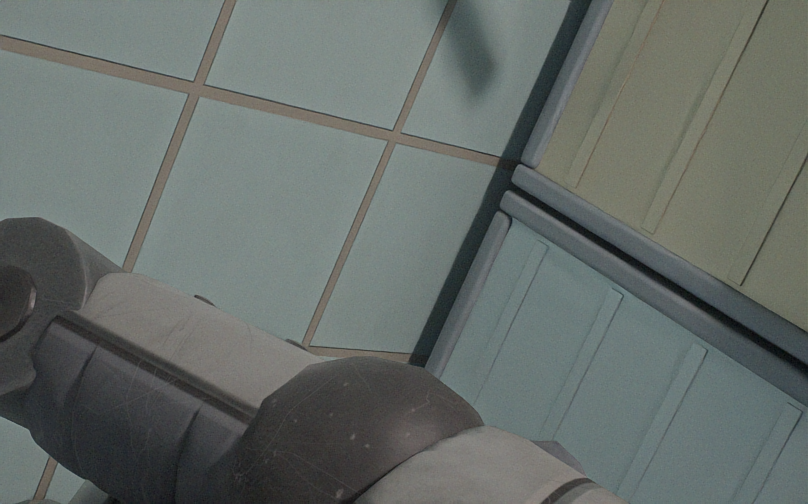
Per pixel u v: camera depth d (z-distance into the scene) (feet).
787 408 1.547
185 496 0.329
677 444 1.648
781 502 1.543
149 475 0.335
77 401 0.347
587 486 0.299
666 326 1.679
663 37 1.732
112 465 0.343
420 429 0.311
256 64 1.567
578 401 1.761
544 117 1.845
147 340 0.346
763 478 1.558
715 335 1.617
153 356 0.342
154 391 0.336
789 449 1.543
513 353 1.848
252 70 1.568
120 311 0.355
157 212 1.577
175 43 1.485
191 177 1.584
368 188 1.776
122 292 0.361
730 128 1.647
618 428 1.712
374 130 1.734
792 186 1.578
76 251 0.366
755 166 1.616
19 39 1.366
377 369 0.326
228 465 0.322
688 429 1.640
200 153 1.576
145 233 1.580
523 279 1.846
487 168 1.905
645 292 1.695
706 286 1.634
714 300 1.624
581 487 0.297
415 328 1.969
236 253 1.684
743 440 1.586
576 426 1.759
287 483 0.309
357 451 0.306
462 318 1.912
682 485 1.637
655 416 1.671
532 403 1.815
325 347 1.867
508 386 1.848
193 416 0.331
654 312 1.694
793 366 1.551
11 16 1.349
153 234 1.588
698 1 1.701
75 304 0.359
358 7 1.623
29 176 1.447
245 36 1.539
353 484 0.303
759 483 1.561
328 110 1.669
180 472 0.328
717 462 1.607
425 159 1.818
